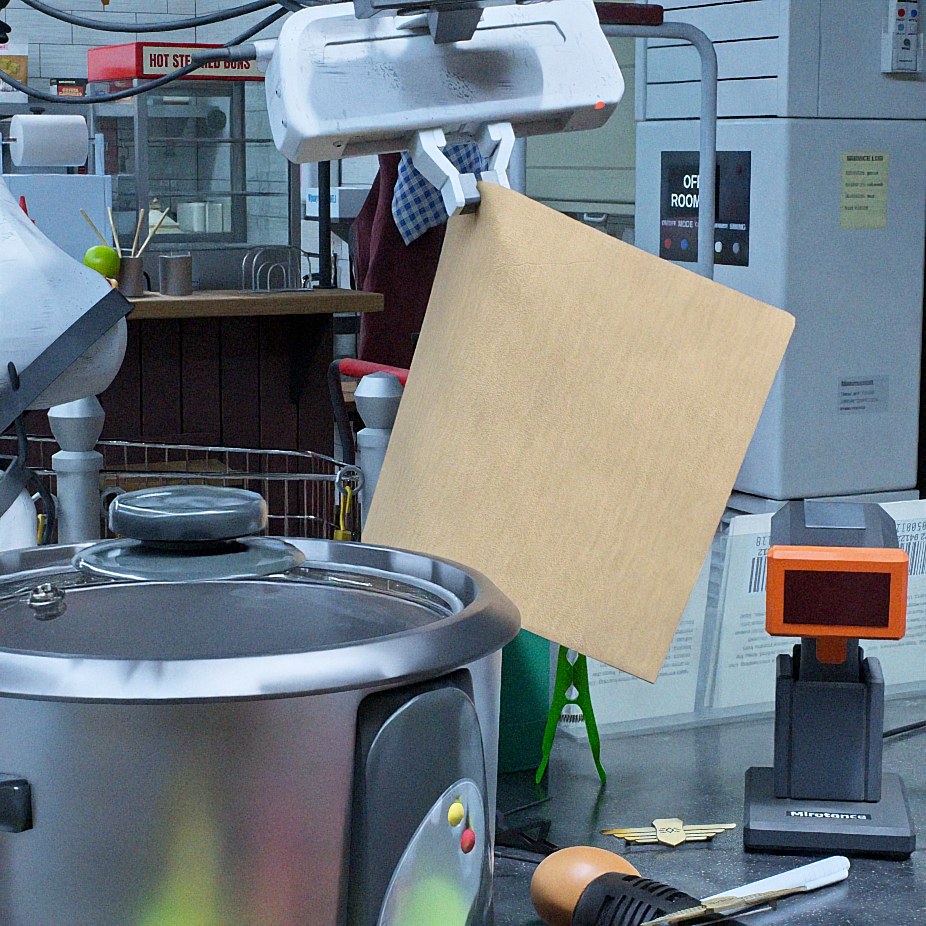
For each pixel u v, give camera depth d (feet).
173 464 13.939
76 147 14.185
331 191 17.436
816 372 10.785
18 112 19.781
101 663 2.453
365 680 2.504
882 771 4.200
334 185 18.292
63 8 20.673
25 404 4.908
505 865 3.634
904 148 10.855
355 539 11.340
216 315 13.278
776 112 10.606
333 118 3.726
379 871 2.537
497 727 2.837
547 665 4.195
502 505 3.651
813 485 10.868
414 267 16.721
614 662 3.576
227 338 14.202
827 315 10.770
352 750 2.536
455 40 3.811
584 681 4.080
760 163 10.722
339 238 18.437
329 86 3.747
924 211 10.969
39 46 20.618
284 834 2.510
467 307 3.775
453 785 2.599
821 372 10.799
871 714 3.770
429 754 2.571
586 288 3.687
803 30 10.481
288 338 14.402
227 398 14.257
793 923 3.363
